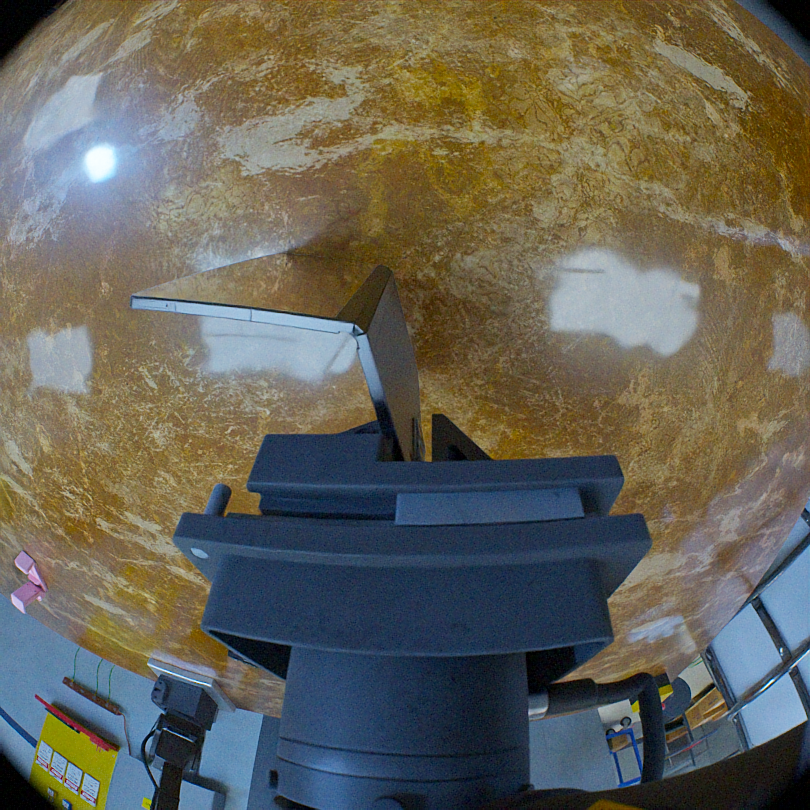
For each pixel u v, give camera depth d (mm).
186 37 153
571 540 70
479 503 82
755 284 237
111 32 126
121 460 305
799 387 278
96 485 320
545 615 62
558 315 256
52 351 256
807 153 164
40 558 398
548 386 278
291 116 196
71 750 480
